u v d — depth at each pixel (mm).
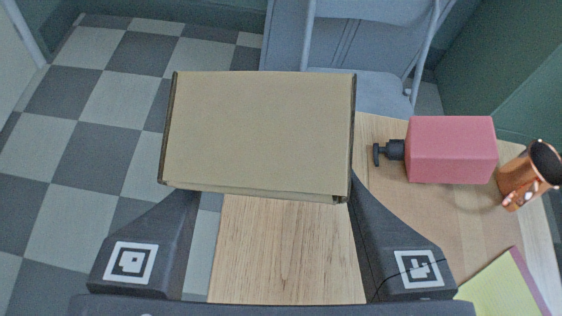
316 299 385
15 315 848
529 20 1043
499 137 1397
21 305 869
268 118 126
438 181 467
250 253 401
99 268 111
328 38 1151
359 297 394
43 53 1367
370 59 1220
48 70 1365
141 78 1426
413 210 466
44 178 1108
